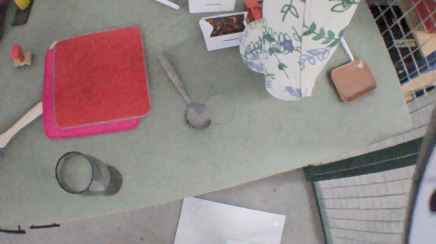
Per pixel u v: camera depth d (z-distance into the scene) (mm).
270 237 1432
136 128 585
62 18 615
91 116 568
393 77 707
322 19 315
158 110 599
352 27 722
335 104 659
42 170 535
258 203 1477
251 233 1425
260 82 644
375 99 681
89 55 596
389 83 700
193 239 1380
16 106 554
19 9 595
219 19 638
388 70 709
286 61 397
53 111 554
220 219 1421
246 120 620
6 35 584
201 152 592
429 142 53
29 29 597
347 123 653
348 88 669
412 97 1638
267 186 1504
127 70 600
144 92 596
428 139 55
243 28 645
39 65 583
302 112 643
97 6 634
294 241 1455
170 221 1398
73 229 1311
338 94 667
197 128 602
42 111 550
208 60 639
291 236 1459
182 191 569
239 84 636
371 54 711
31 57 576
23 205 509
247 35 570
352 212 1533
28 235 1249
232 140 607
